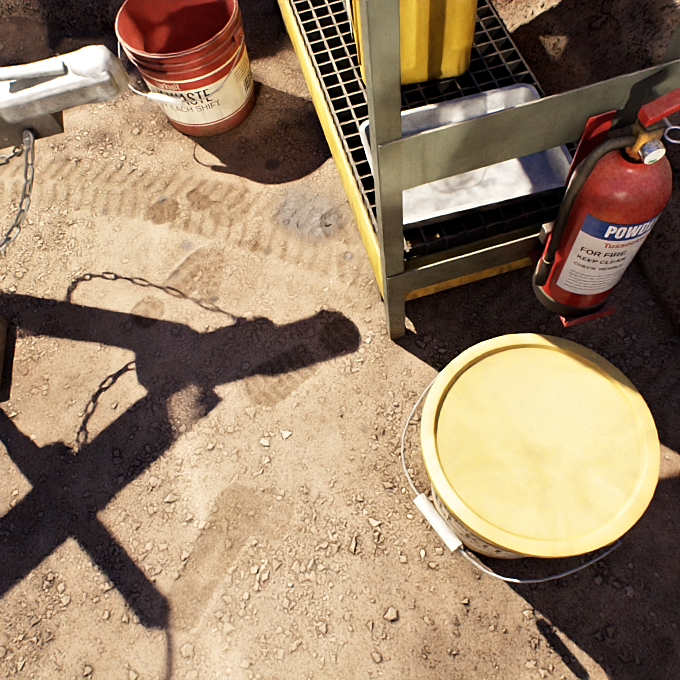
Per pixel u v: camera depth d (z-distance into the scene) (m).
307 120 1.608
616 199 0.771
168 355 1.337
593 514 0.756
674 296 1.231
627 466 0.777
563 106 0.780
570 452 0.792
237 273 1.414
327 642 1.052
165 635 1.084
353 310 1.338
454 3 1.082
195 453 1.229
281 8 1.626
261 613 1.083
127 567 1.143
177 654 1.068
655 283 1.270
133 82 1.746
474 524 0.758
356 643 1.046
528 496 0.773
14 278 1.476
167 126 1.652
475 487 0.785
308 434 1.222
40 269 1.480
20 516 1.209
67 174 1.612
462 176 1.129
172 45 1.625
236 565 1.124
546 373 0.844
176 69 1.401
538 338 0.861
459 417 0.829
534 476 0.783
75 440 1.269
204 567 1.128
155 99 1.461
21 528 1.198
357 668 1.029
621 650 1.002
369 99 0.711
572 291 0.967
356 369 1.275
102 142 1.651
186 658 1.064
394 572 1.090
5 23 1.928
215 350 1.331
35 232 1.534
